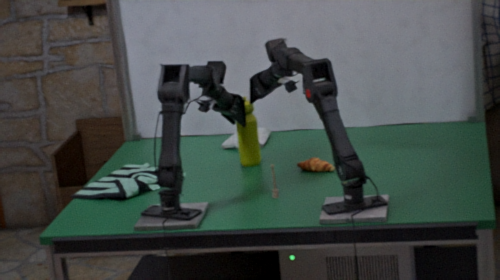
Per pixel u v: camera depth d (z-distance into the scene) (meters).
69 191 5.201
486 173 3.655
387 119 4.306
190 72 3.604
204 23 4.308
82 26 5.421
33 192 5.720
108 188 3.891
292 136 4.293
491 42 5.106
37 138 5.631
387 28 4.204
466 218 3.295
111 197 3.785
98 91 5.508
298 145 4.172
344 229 3.319
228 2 4.273
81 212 3.703
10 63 5.536
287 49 3.685
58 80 5.522
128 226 3.528
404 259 3.759
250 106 3.925
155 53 4.382
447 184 3.593
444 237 3.275
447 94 4.235
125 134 4.459
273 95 4.348
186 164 4.091
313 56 4.274
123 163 4.185
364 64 4.250
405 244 3.342
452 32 4.163
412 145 4.025
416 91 4.257
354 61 4.256
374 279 3.798
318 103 3.462
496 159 5.301
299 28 4.258
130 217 3.606
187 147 4.299
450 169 3.730
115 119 5.493
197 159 4.136
